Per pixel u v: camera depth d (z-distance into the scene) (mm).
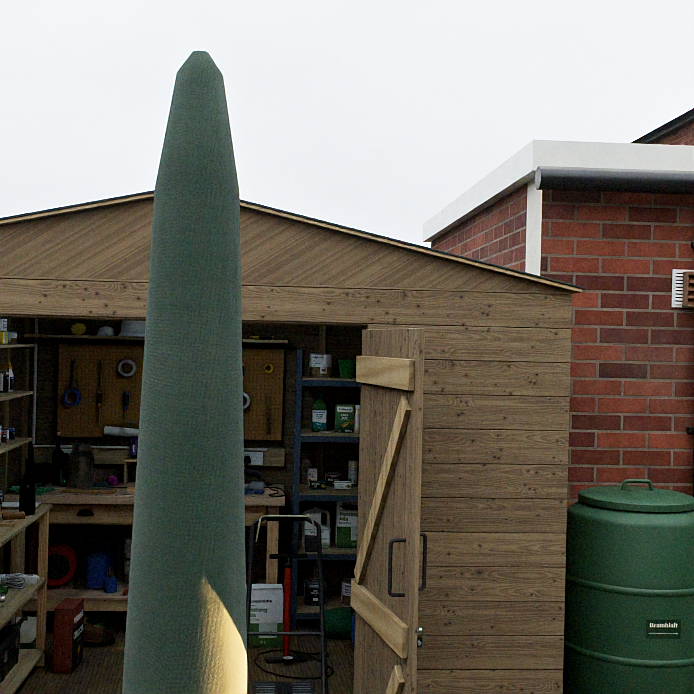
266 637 6050
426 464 3482
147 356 925
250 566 4621
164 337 910
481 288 3494
